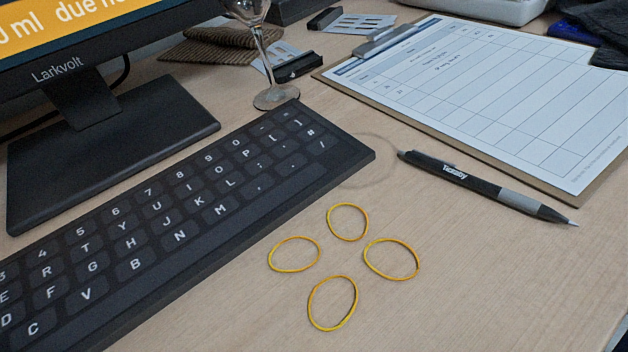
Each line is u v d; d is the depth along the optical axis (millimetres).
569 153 274
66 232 293
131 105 456
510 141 295
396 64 424
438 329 202
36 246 288
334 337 209
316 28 549
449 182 280
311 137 334
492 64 386
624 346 286
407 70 409
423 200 272
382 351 199
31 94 549
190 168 327
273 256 260
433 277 225
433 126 327
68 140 419
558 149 279
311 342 210
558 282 209
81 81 402
